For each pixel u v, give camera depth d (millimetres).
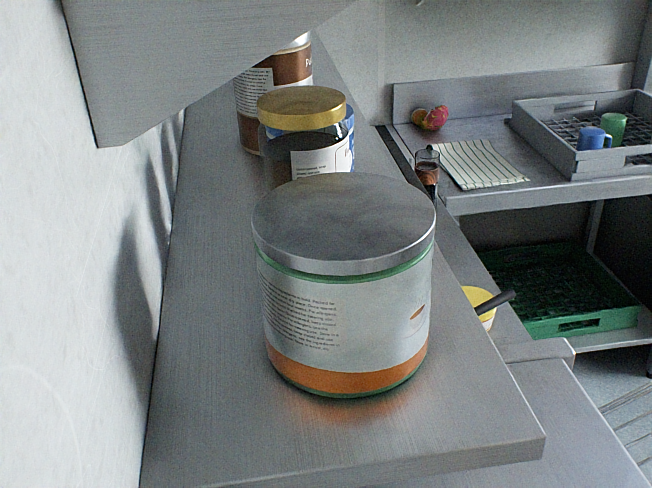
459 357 490
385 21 2293
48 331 271
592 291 2653
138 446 416
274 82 777
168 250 647
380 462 412
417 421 437
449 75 2434
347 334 424
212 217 697
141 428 431
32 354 250
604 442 651
